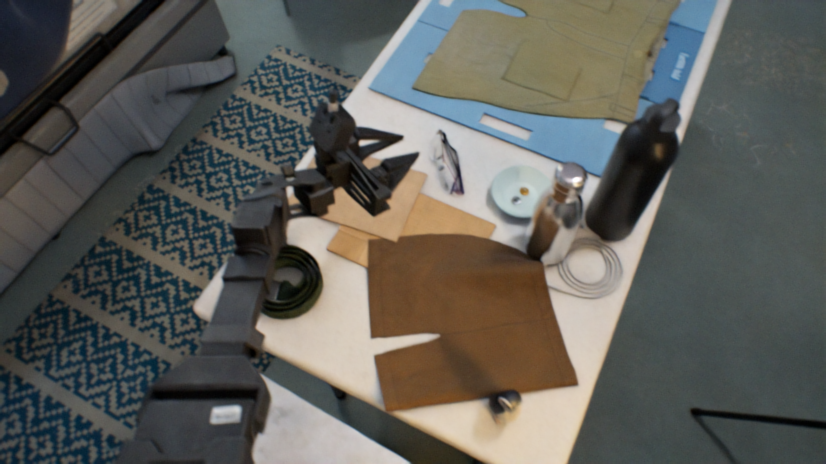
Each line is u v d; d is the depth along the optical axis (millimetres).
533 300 933
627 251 981
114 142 1874
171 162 1966
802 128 2048
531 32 1217
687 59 1187
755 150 2000
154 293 1734
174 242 1819
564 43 1191
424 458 1514
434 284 943
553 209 830
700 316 1706
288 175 718
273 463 839
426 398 845
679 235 1837
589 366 885
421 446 1528
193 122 2051
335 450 848
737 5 2354
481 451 827
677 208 1886
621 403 1584
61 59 1638
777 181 1938
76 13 1624
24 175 1626
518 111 1117
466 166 1064
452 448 1526
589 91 1132
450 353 891
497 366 878
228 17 2309
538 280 923
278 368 1628
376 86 1149
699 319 1701
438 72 1161
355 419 1561
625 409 1576
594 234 990
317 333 909
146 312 1704
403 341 903
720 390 1601
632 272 965
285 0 2248
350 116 686
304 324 916
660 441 1536
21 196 1641
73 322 1689
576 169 786
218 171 1948
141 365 1629
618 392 1598
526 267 922
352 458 843
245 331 559
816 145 2011
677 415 1568
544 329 911
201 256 1795
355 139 788
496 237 993
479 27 1224
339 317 922
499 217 1012
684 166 1966
